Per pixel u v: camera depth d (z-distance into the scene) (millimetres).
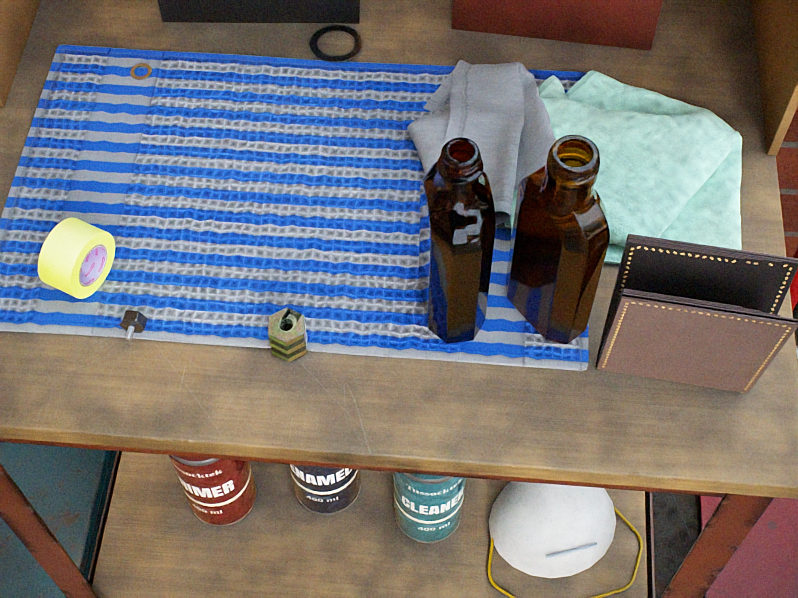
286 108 836
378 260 767
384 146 817
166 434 705
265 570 1095
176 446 711
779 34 803
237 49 870
